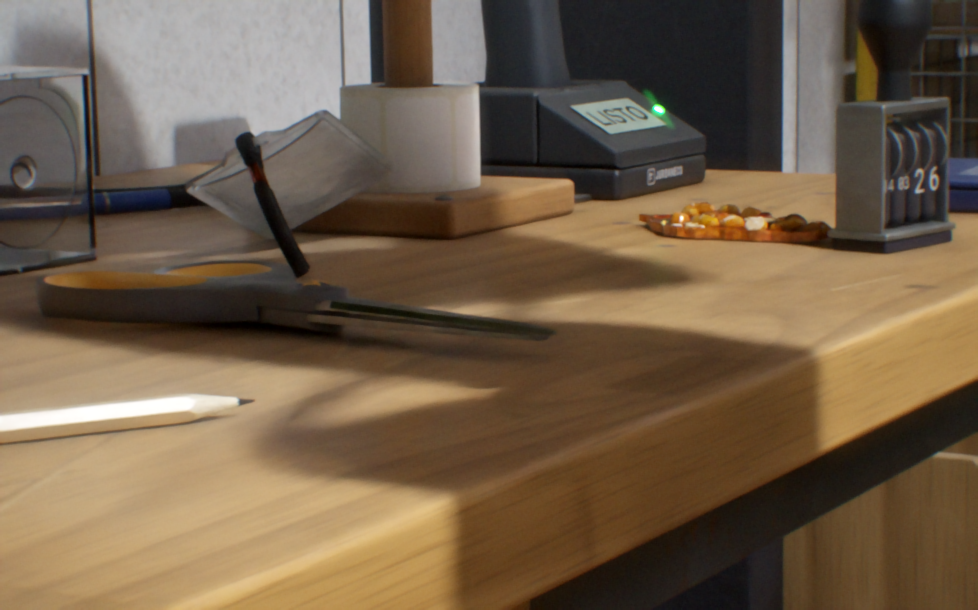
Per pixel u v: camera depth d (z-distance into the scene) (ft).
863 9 3.064
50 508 1.735
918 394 2.585
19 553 1.608
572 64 5.545
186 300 2.523
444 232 3.279
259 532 1.650
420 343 2.426
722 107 5.364
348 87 3.474
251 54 4.801
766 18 5.377
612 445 1.966
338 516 1.691
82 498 1.765
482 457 1.877
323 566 1.604
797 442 2.303
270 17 4.850
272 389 2.187
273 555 1.586
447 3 5.438
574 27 5.529
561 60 3.949
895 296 2.687
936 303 2.640
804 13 7.215
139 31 4.494
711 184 3.975
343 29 5.081
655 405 2.077
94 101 4.398
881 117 3.023
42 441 1.974
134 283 2.626
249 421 2.040
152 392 2.183
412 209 3.301
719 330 2.474
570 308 2.643
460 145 3.432
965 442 7.180
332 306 2.463
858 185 3.059
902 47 3.055
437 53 5.413
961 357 2.698
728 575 5.521
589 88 3.942
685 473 2.089
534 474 1.854
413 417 2.043
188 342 2.460
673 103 5.426
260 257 3.133
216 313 2.525
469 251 3.157
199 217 3.618
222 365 2.319
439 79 5.428
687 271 2.924
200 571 1.550
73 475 1.843
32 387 2.221
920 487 5.565
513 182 3.538
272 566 1.565
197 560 1.578
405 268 3.000
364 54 5.155
